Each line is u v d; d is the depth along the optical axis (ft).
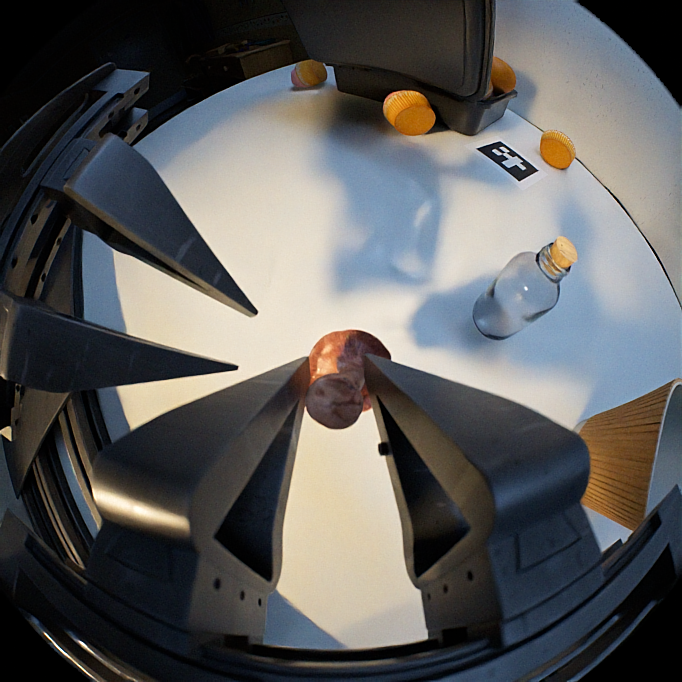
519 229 0.690
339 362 0.367
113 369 0.171
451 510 0.174
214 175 0.867
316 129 0.901
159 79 5.341
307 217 0.747
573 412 0.523
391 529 0.503
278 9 1.493
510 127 0.891
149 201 0.172
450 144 0.828
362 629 0.408
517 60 0.581
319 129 0.899
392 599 0.438
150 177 0.165
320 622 0.425
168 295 0.719
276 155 0.861
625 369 0.523
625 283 0.604
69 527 0.416
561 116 0.705
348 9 0.352
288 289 0.683
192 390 0.630
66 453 0.597
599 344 0.561
